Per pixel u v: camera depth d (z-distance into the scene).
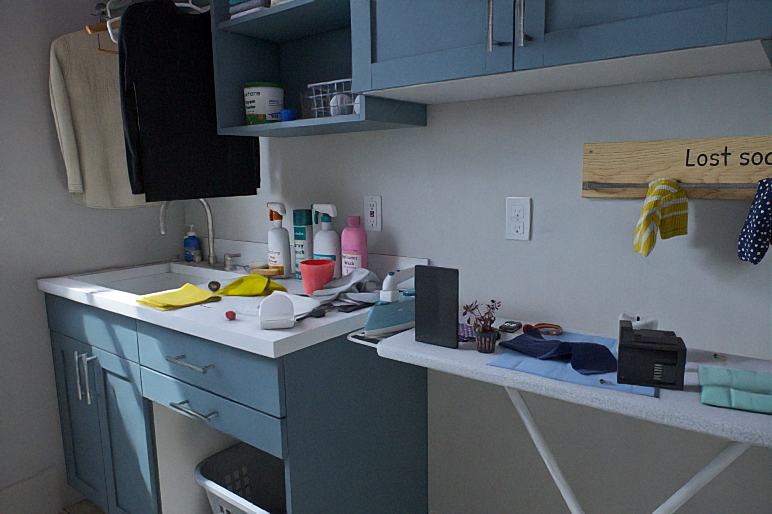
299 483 1.305
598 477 1.423
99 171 2.015
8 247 1.905
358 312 1.427
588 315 1.384
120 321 1.660
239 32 1.756
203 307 1.510
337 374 1.382
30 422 2.004
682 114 1.198
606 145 1.288
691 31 0.886
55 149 1.999
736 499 1.230
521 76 1.136
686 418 0.829
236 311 1.446
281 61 1.911
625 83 1.247
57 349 1.995
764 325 1.155
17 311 1.943
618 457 1.384
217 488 1.594
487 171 1.504
